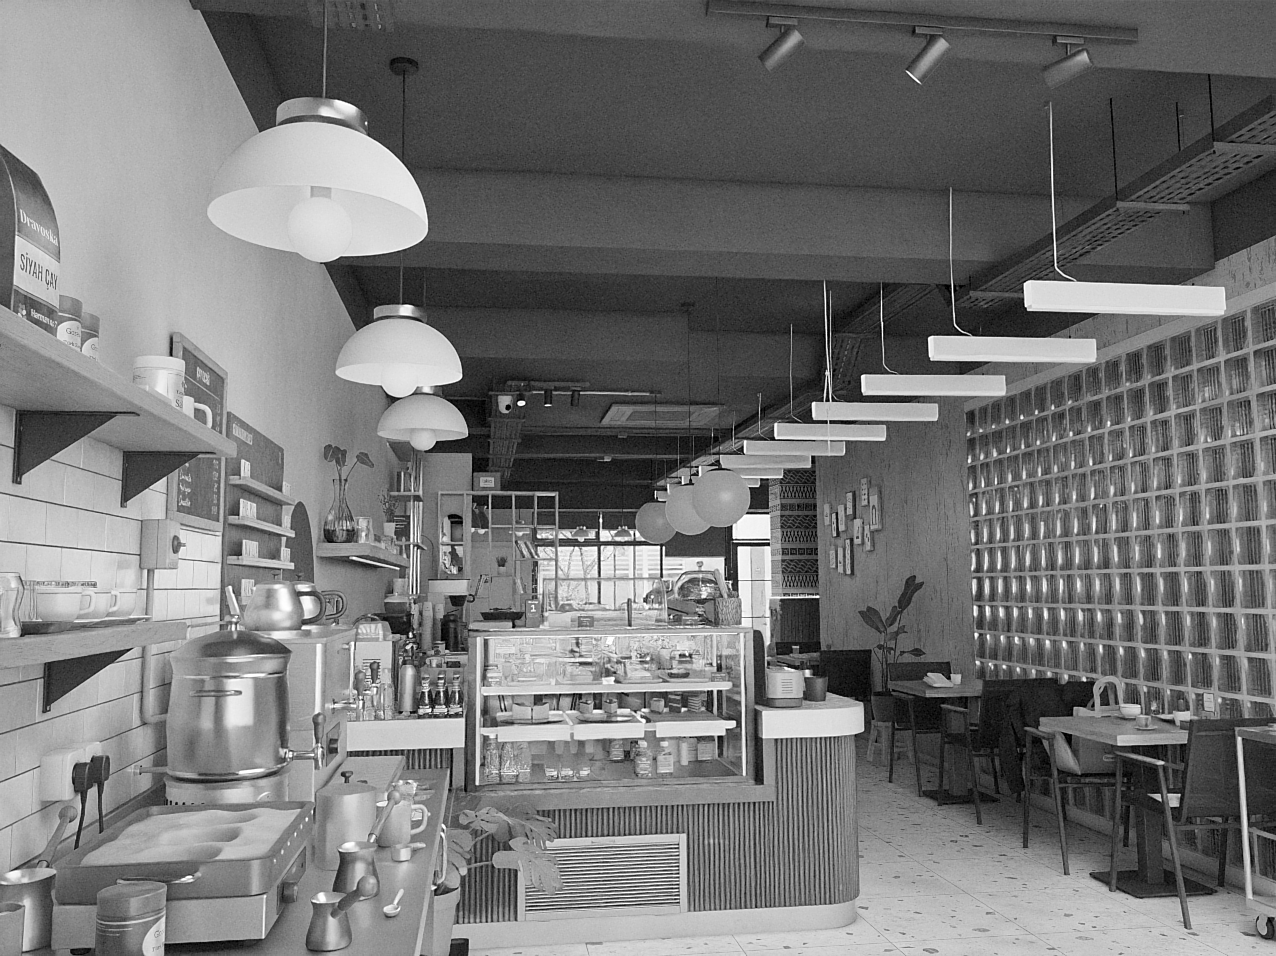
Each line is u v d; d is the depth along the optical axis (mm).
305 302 4616
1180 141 4545
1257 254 4958
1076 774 5562
